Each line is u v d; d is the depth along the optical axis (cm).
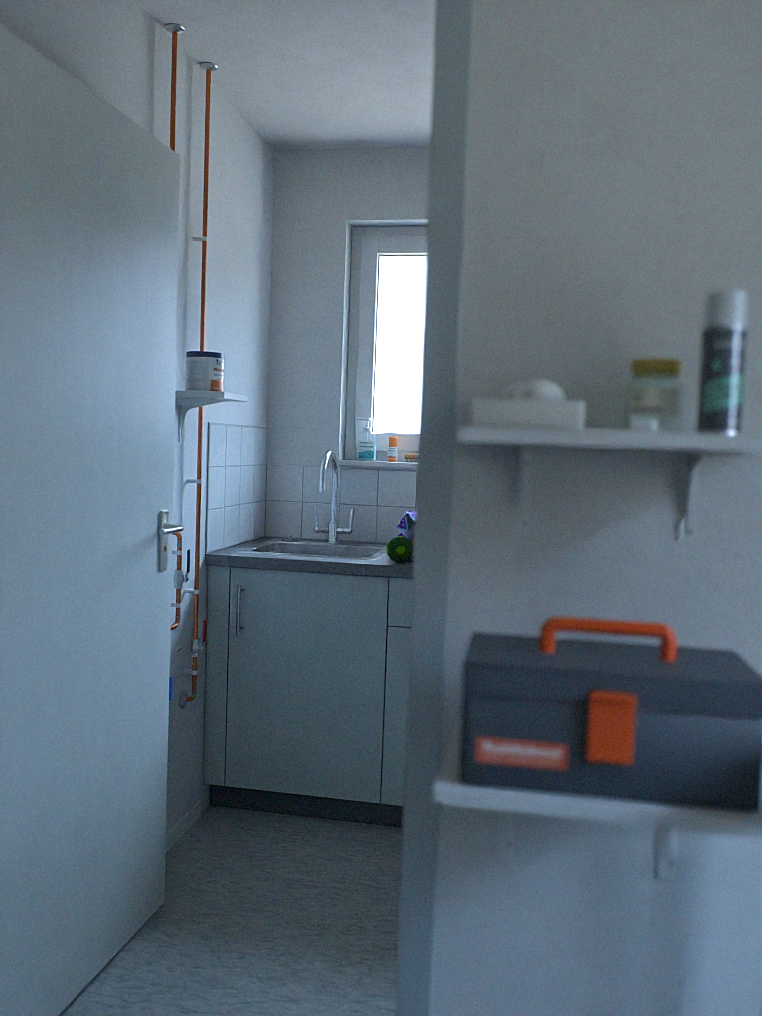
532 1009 128.6
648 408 112.6
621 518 122.3
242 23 243.6
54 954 192.4
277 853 278.7
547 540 124.3
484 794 99.6
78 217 187.1
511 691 99.8
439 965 130.9
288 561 293.2
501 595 126.0
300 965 219.4
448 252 123.4
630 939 125.4
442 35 121.8
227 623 300.8
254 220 330.6
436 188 123.2
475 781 101.1
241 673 300.9
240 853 277.7
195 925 235.7
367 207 343.9
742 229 117.2
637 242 119.8
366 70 271.2
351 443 359.7
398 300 353.6
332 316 348.9
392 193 341.8
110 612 208.3
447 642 127.8
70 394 187.6
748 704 95.8
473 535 126.2
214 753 304.4
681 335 119.4
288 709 298.5
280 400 354.9
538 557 124.7
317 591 294.2
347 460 346.2
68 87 181.3
